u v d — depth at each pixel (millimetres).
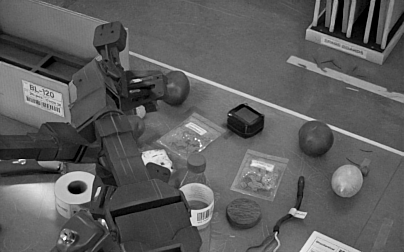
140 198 1062
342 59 3428
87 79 1229
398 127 3115
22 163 1713
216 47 3465
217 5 3705
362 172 1750
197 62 3383
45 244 1590
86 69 1243
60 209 1638
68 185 1649
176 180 1645
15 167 1711
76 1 3700
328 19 3476
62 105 1750
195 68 3352
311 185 1731
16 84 1781
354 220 1660
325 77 3333
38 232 1612
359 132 3087
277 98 3224
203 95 1943
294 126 1870
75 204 1611
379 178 1752
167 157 1756
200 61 3389
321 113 3163
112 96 1235
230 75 3324
